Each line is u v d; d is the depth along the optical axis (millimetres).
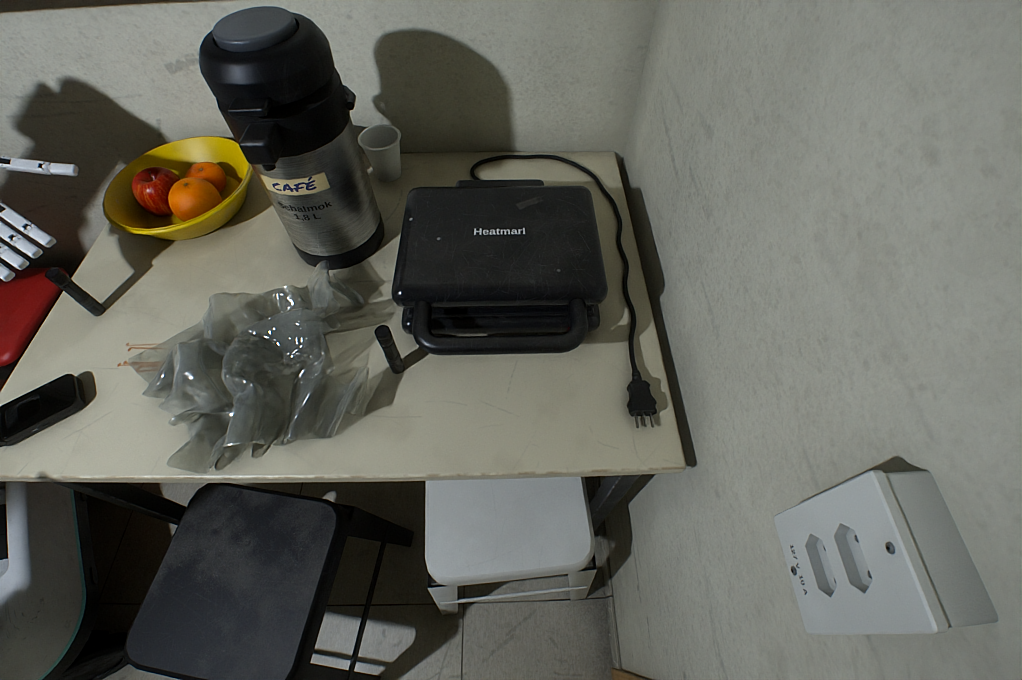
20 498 854
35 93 743
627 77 773
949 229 231
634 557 866
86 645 882
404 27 696
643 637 805
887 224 272
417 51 727
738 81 449
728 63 468
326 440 559
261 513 784
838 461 318
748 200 438
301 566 739
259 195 805
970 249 220
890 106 266
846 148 305
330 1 660
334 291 687
